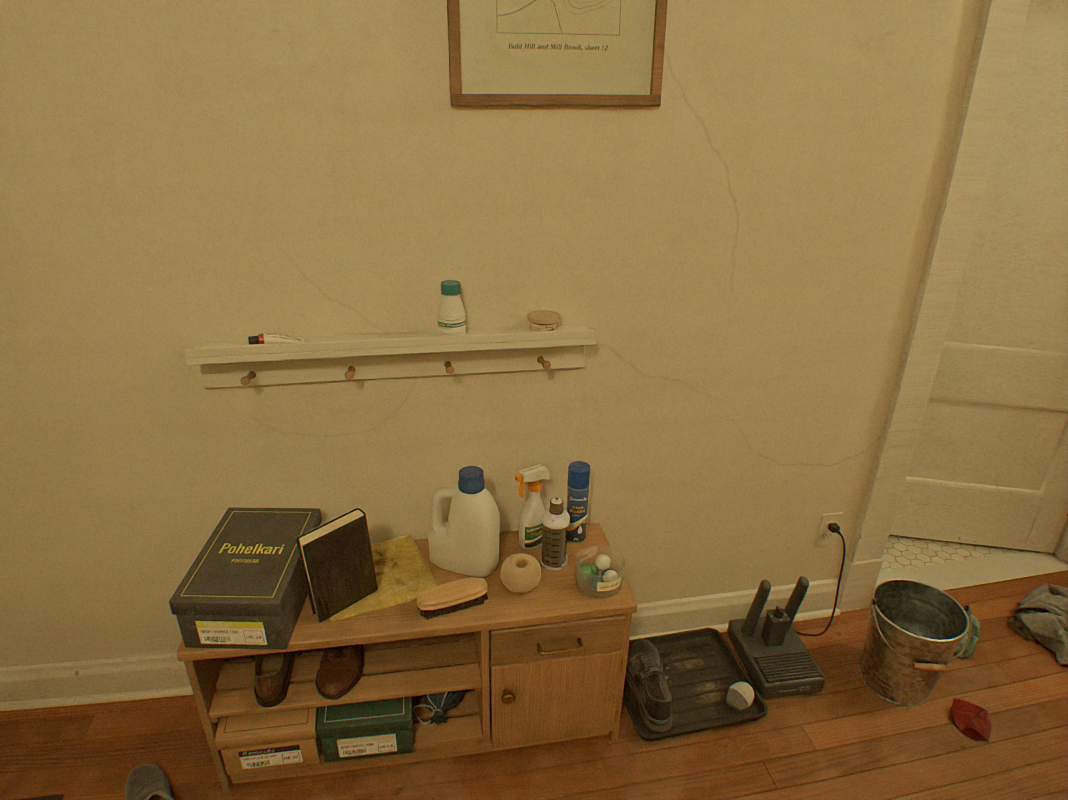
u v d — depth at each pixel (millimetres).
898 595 1974
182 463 1610
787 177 1584
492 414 1705
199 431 1584
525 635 1534
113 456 1571
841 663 2015
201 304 1465
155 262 1411
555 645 1564
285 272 1470
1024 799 1598
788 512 2021
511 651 1547
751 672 1938
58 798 1555
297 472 1675
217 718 1508
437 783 1649
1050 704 1861
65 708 1796
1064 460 2332
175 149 1329
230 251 1430
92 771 1630
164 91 1282
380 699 1622
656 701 1759
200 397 1551
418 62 1345
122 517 1639
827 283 1722
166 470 1610
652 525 1946
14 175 1290
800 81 1495
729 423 1847
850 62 1496
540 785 1648
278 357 1444
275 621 1381
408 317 1562
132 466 1590
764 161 1558
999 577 2369
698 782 1659
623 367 1716
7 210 1314
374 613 1520
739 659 2030
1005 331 2210
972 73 1540
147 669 1818
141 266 1408
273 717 1559
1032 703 1866
